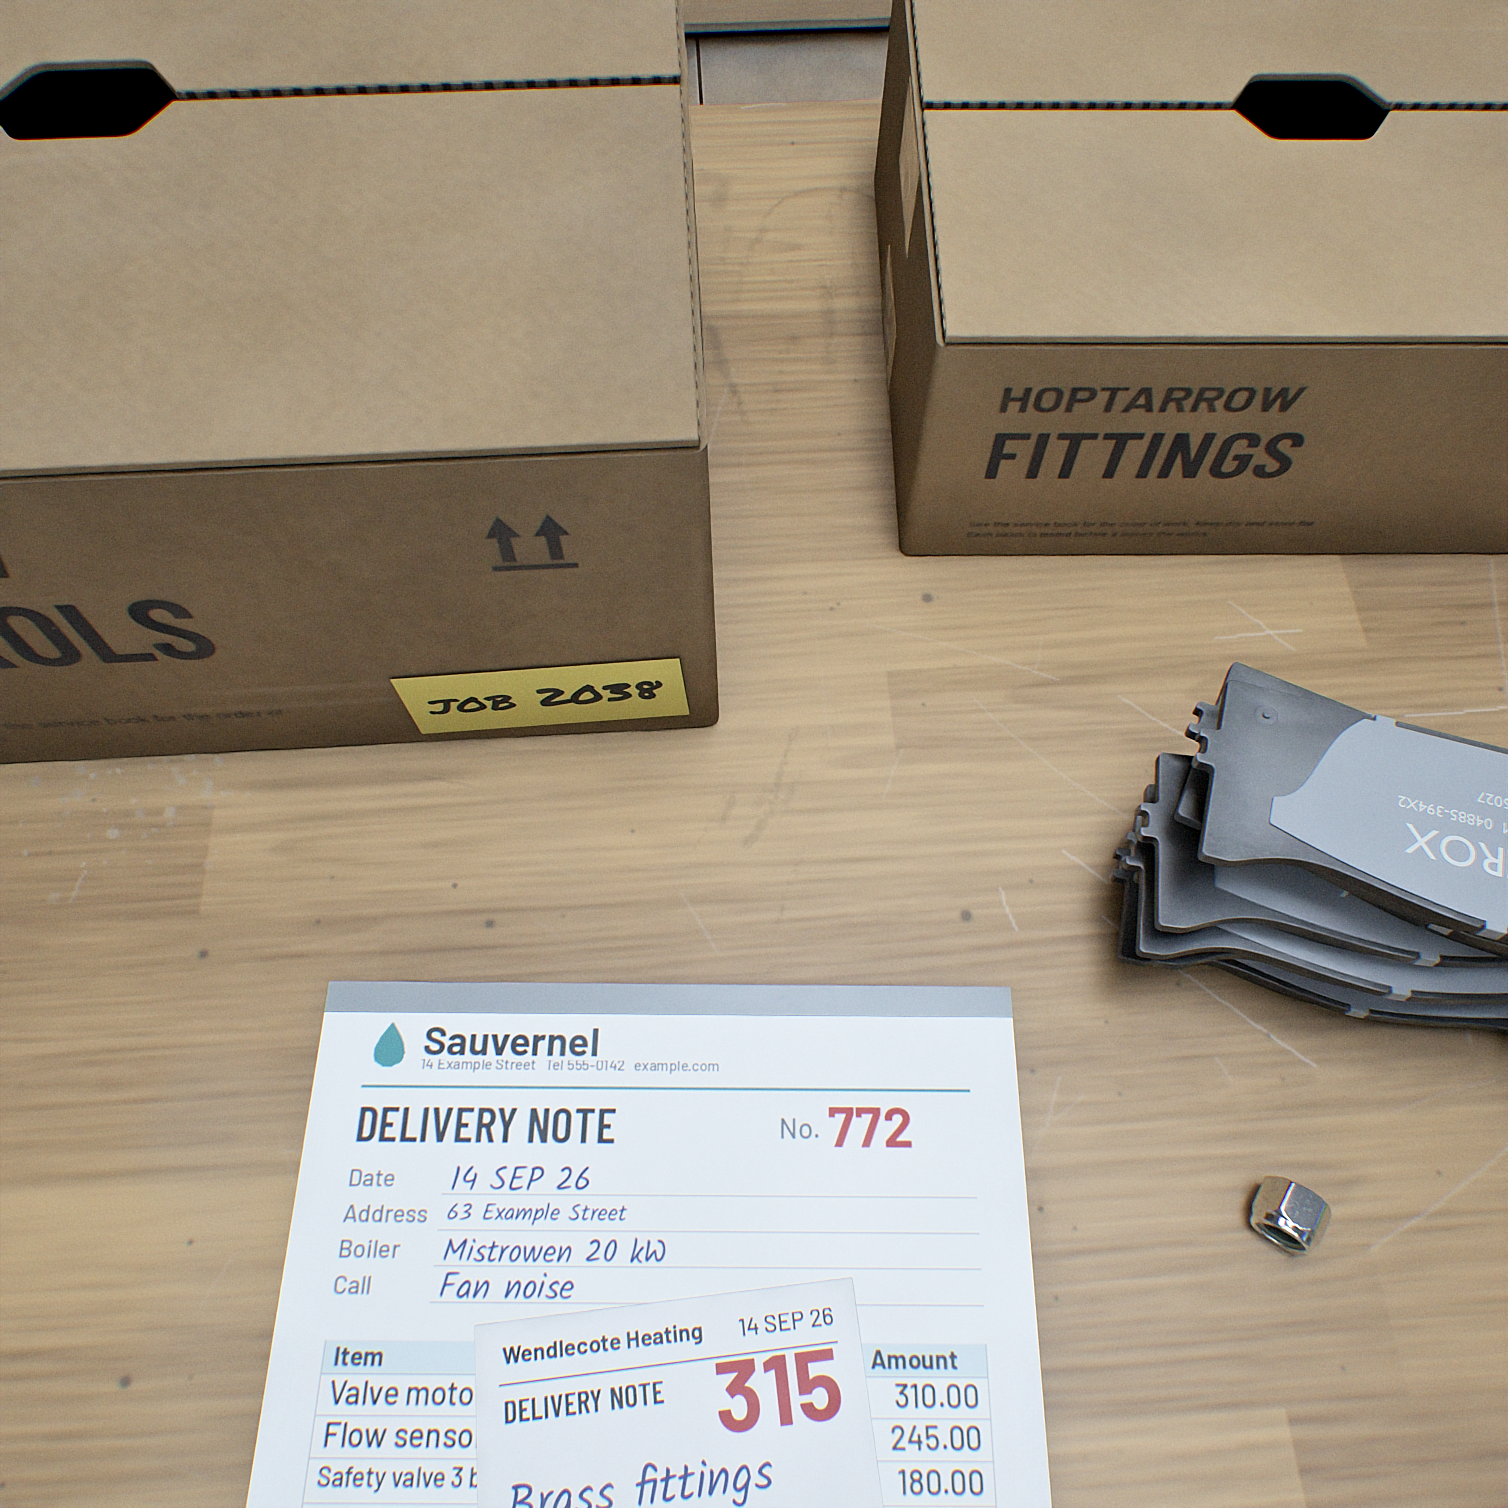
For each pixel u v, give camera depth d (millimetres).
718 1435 351
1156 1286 377
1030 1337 364
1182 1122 398
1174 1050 408
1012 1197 381
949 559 489
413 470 322
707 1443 350
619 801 443
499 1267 371
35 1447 355
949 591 483
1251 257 403
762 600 480
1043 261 401
